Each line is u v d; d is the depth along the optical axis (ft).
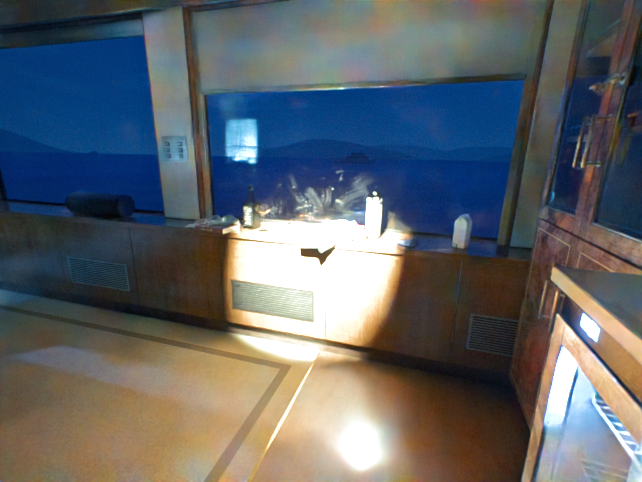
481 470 4.038
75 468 3.985
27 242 8.127
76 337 6.772
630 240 2.574
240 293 6.560
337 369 5.873
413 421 4.752
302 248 5.912
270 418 4.756
